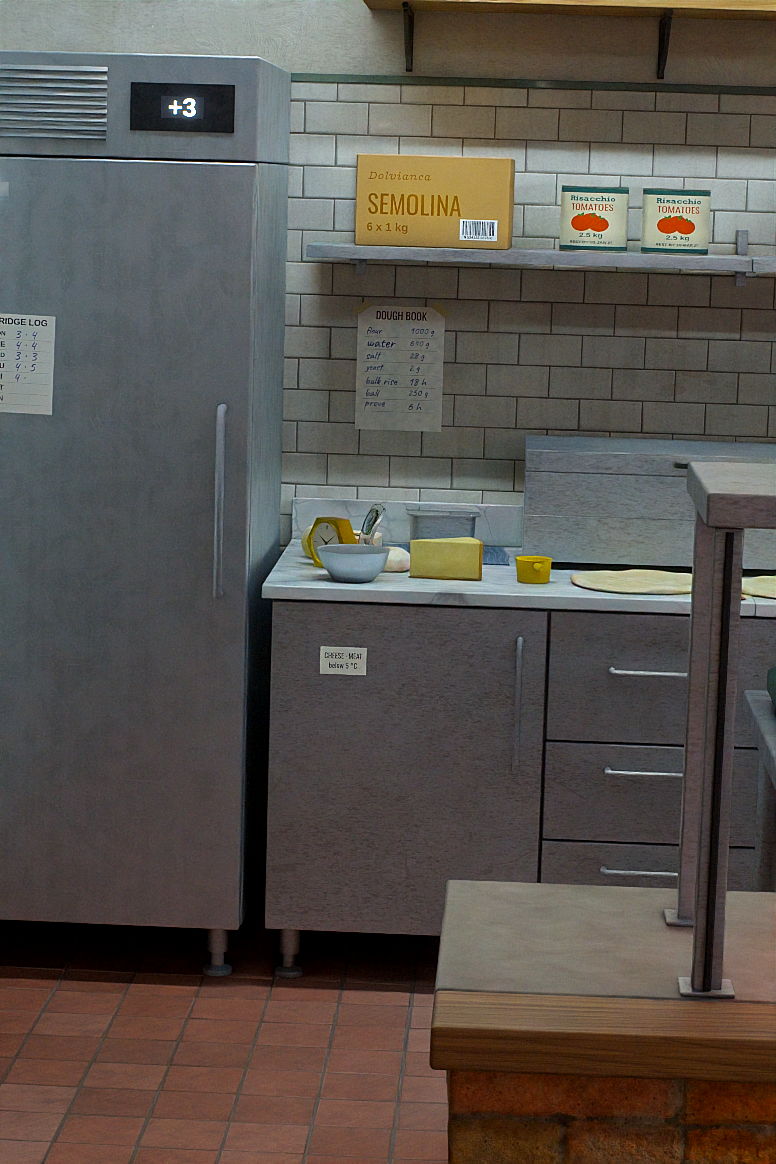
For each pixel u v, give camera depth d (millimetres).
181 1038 5633
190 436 5804
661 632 5843
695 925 2788
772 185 6483
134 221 5744
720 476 2870
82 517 5841
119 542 5845
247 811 6046
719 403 6566
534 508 6194
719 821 2765
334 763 5914
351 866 5946
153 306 5768
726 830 2770
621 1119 2722
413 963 6225
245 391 5785
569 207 6283
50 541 5852
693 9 6118
